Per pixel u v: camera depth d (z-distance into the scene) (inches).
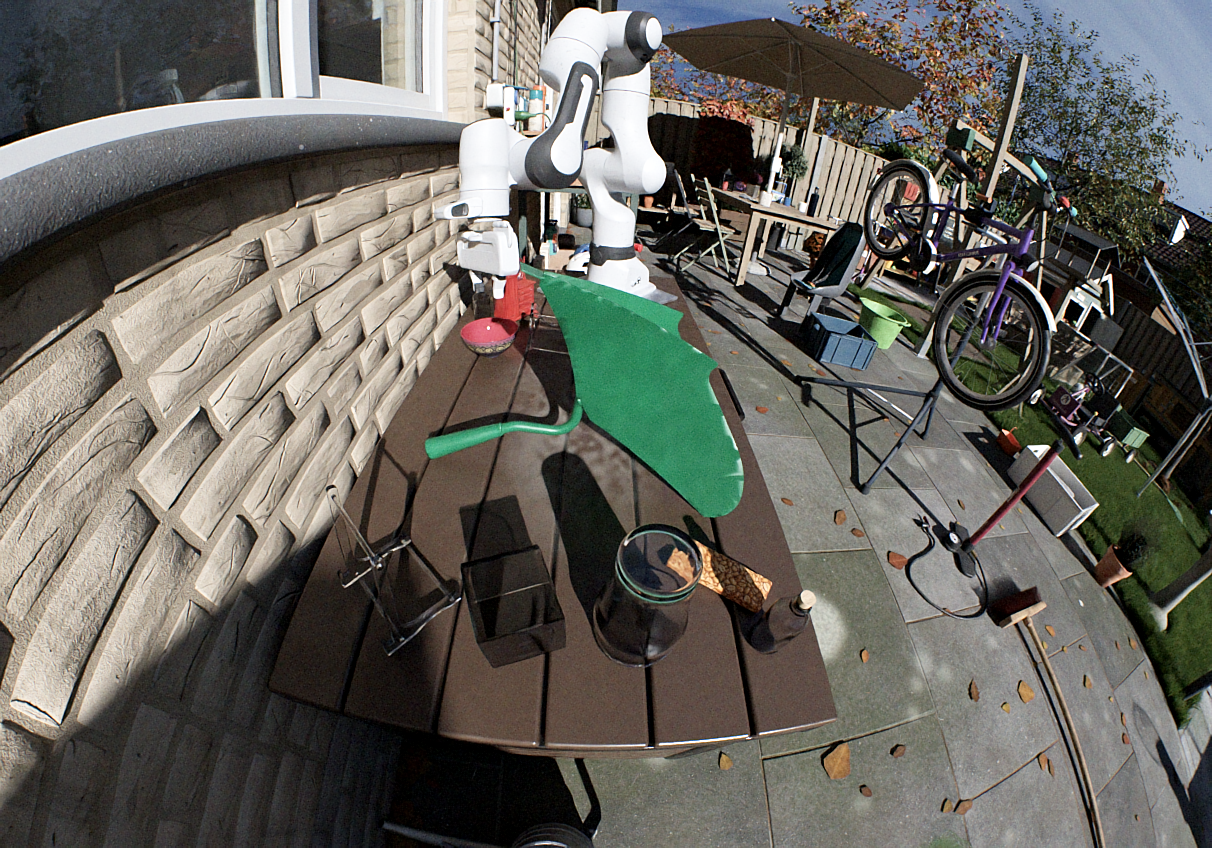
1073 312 166.24
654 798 25.46
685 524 18.92
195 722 8.13
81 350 4.87
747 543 18.26
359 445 23.53
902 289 180.81
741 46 92.00
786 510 50.88
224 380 11.63
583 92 19.20
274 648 14.04
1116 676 24.84
